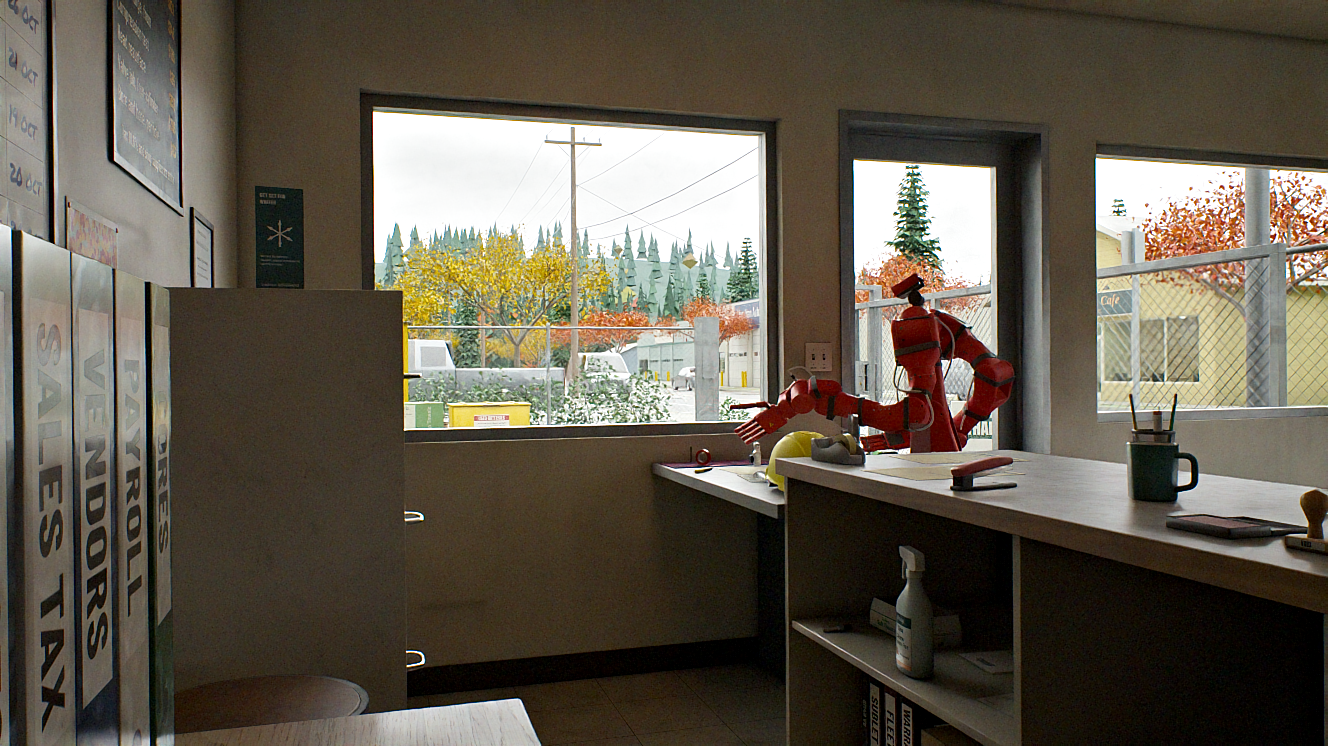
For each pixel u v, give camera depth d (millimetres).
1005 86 4093
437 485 3430
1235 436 4445
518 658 3513
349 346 1917
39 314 360
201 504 1842
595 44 3590
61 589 382
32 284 352
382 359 1935
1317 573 1065
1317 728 1756
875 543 2560
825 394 3097
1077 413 4199
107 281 450
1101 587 1632
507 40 3498
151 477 534
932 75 3993
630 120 3690
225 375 1853
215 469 1848
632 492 3633
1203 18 4272
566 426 3622
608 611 3608
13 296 341
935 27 3997
